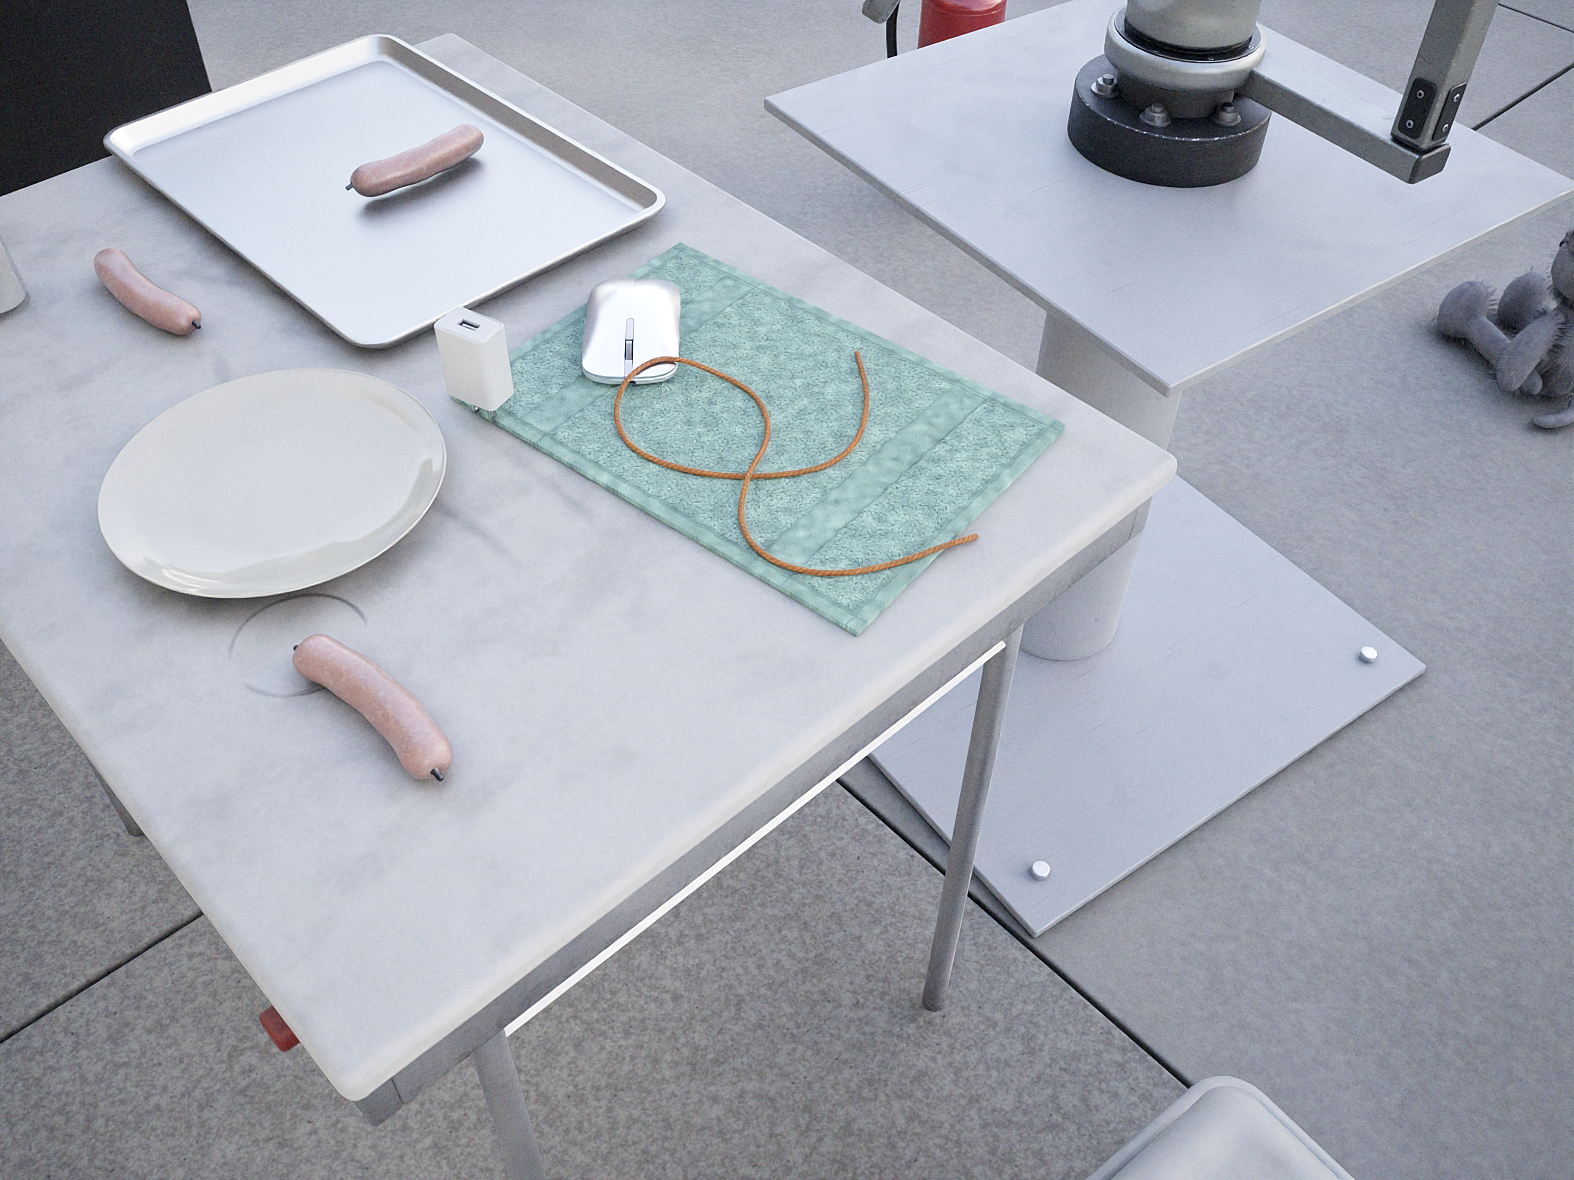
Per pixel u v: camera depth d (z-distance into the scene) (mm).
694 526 817
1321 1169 910
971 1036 1333
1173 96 1163
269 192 1068
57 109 1545
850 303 980
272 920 641
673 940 1398
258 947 631
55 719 1576
